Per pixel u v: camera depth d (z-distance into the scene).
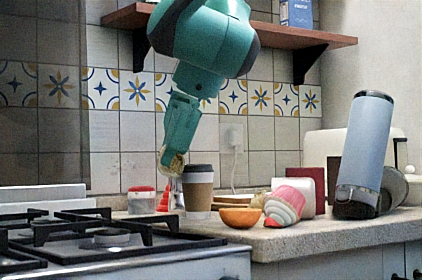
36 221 1.115
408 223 1.119
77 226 0.910
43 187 1.277
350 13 1.795
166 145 1.052
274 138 1.763
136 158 1.484
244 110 1.694
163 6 0.944
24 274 0.719
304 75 1.782
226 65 0.978
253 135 1.711
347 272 1.074
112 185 1.442
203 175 1.174
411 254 1.187
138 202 1.328
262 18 1.747
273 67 1.767
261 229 1.008
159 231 1.069
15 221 1.230
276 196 1.018
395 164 1.503
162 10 0.942
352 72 1.788
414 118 1.621
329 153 1.569
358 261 1.093
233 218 1.003
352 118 1.184
